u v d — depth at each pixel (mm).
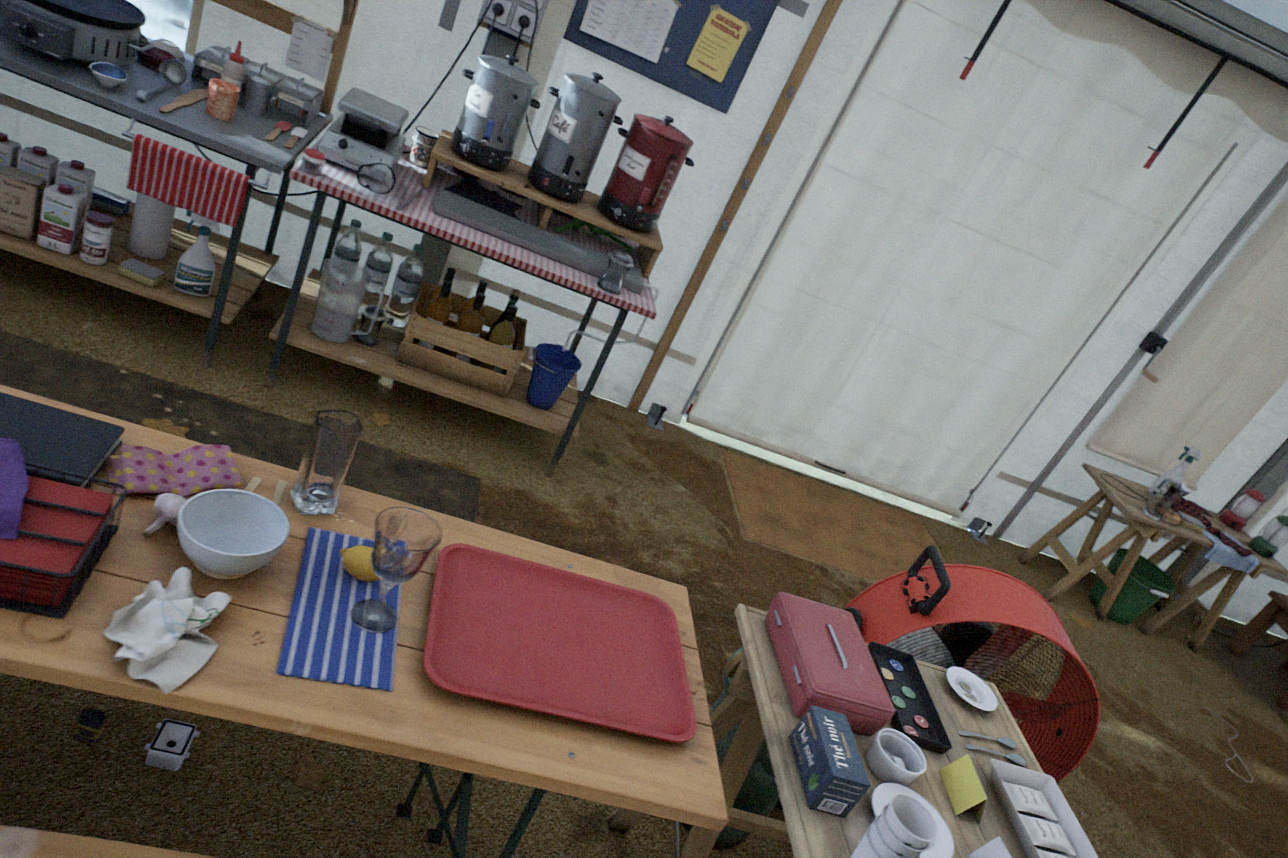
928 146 3597
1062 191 3726
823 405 4147
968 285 3904
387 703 1235
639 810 1291
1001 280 3902
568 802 2195
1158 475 4402
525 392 3371
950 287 3905
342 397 3218
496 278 3754
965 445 4314
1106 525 4605
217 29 3248
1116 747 3430
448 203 2917
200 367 3025
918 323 3979
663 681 1490
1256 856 3230
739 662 1691
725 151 3561
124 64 2738
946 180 3668
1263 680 4487
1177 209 3794
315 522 1469
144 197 2963
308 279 3405
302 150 2903
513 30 3146
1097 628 4205
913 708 1741
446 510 2924
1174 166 3709
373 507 1557
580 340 3699
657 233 3287
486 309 3410
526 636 1444
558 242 3056
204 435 2754
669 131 3046
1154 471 4391
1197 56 3501
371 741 1188
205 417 2826
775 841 2365
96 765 1822
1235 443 4402
